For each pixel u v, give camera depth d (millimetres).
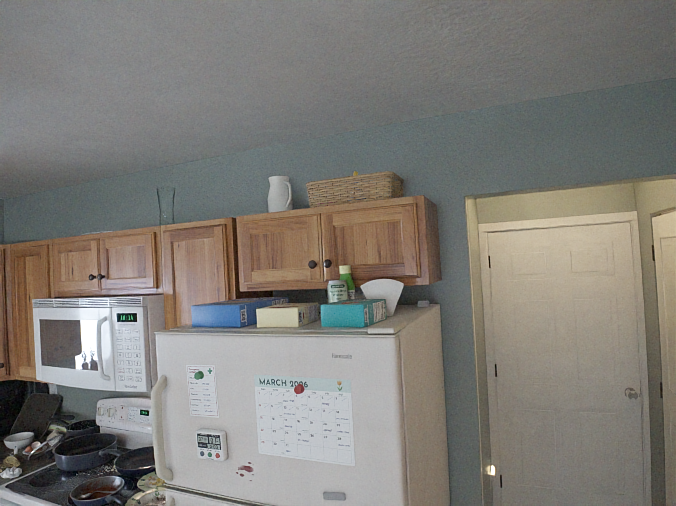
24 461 2122
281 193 1794
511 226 2942
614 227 2714
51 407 2557
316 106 1559
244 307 1304
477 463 1653
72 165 2130
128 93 1339
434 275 1559
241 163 2088
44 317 2005
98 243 2018
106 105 1419
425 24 1046
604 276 2736
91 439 2233
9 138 1659
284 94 1434
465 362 1677
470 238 2343
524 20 1041
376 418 1017
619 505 2672
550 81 1425
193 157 2142
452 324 1698
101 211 2463
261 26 1016
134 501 1644
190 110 1520
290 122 1716
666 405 2299
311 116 1661
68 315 1925
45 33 967
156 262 1888
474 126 1672
